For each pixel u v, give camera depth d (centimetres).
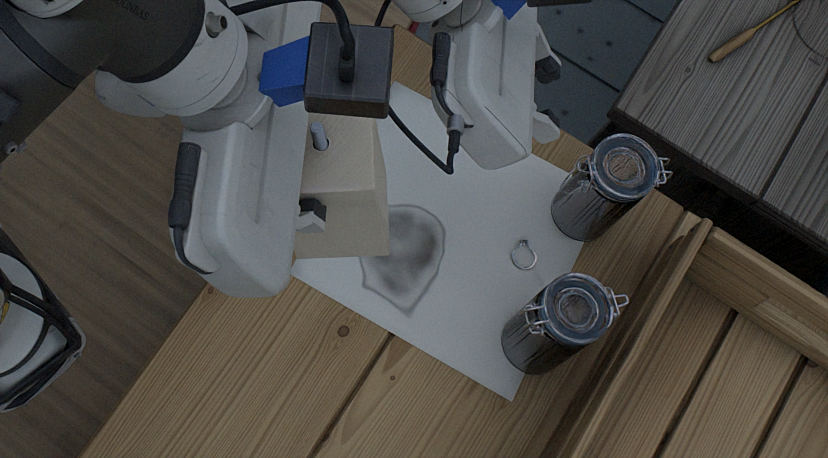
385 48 66.2
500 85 90.5
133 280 120.5
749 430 102.8
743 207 167.9
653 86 150.6
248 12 69.9
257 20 70.9
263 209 69.2
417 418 103.5
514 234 110.3
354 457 102.1
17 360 95.7
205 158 67.9
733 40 152.2
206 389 104.2
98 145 126.3
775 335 105.8
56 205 123.5
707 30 154.0
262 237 68.7
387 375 104.9
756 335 106.2
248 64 70.6
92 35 60.6
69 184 124.5
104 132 126.9
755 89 150.7
